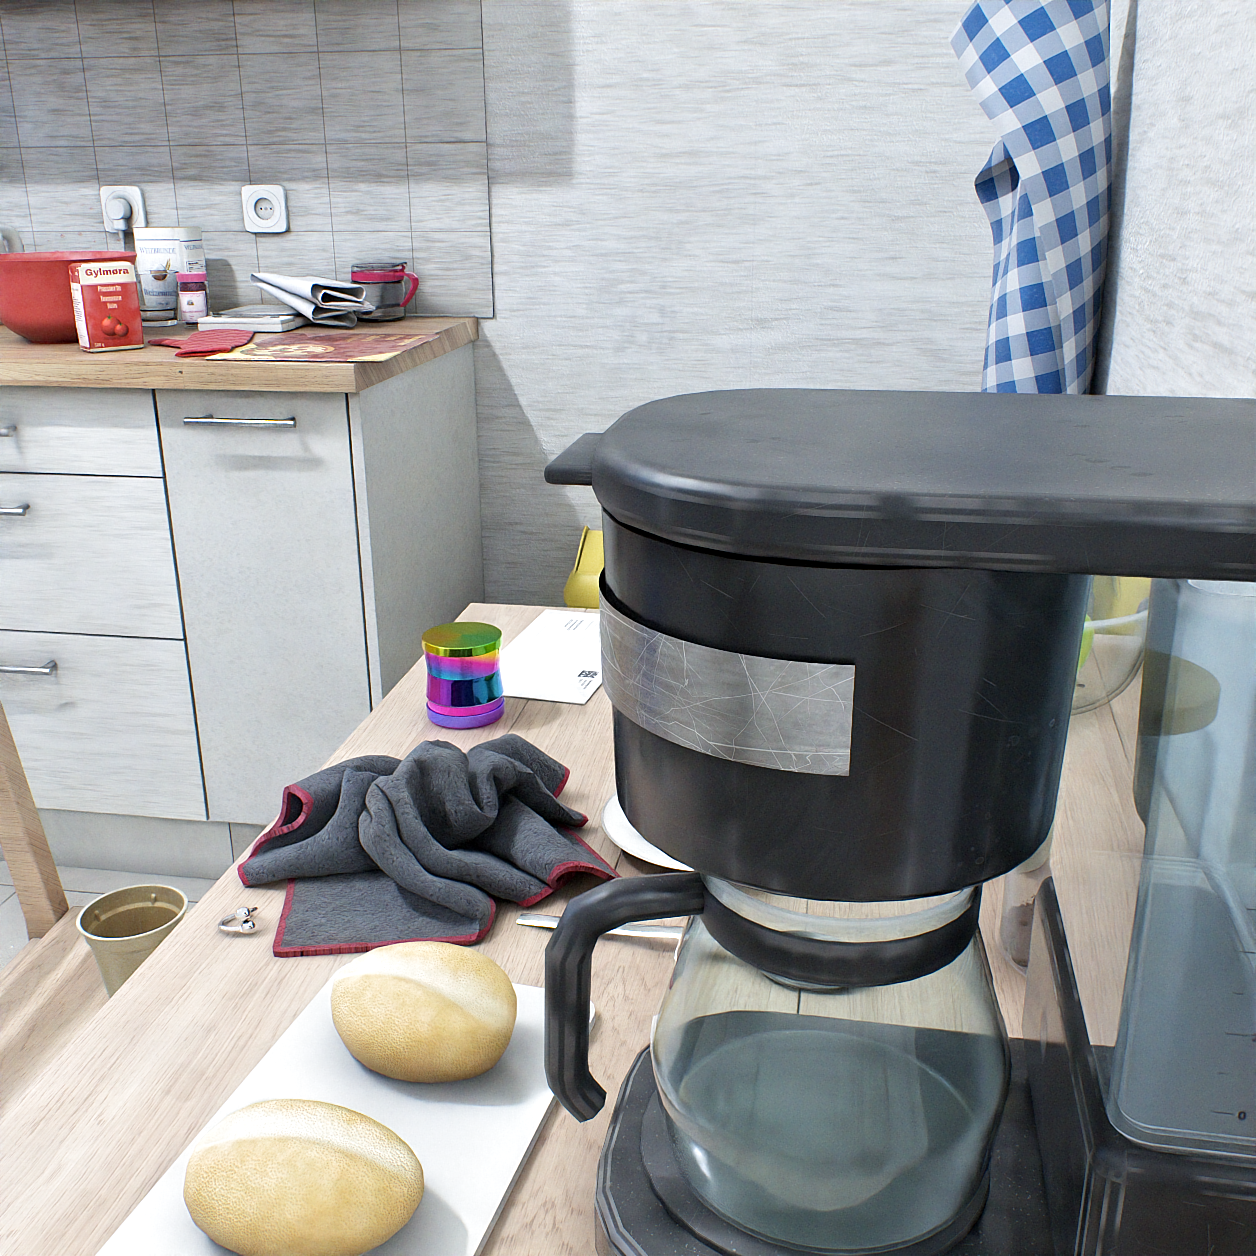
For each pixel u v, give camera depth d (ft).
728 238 7.418
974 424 1.431
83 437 6.415
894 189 7.182
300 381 5.991
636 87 7.237
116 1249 1.703
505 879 2.506
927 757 1.260
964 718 1.255
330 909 2.497
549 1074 1.593
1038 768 1.347
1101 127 4.010
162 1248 1.704
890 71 6.991
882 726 1.243
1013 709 1.281
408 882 2.437
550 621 4.105
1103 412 1.495
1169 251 3.409
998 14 3.949
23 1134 1.937
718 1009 2.213
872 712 1.237
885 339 7.452
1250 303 2.679
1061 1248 1.473
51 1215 1.786
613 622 1.384
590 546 7.511
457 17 7.253
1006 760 1.301
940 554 1.141
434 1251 1.696
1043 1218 1.604
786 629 1.223
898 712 1.239
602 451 1.342
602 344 7.740
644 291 7.596
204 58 7.564
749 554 1.193
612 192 7.444
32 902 4.269
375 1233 1.650
